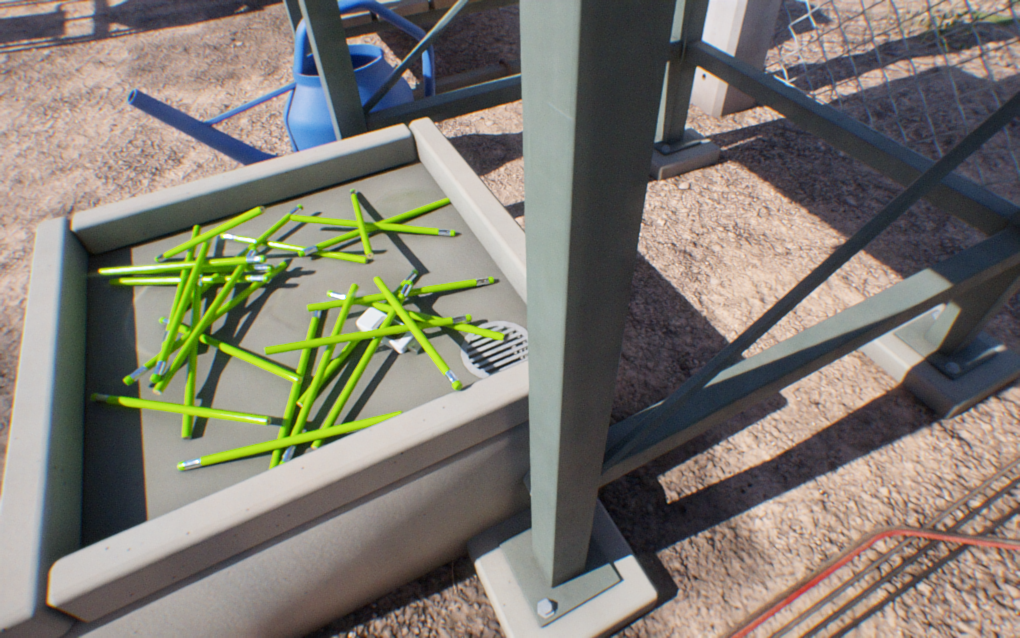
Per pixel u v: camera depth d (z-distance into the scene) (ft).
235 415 1.553
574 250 0.791
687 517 2.085
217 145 2.936
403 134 2.454
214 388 1.720
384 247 2.155
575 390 1.047
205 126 2.872
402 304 1.948
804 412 2.381
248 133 4.073
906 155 2.346
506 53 4.916
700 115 4.111
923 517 2.063
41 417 1.485
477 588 1.931
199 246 2.185
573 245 0.783
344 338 1.710
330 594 1.732
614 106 0.658
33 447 1.424
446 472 1.582
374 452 1.398
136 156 3.895
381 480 1.453
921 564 1.951
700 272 2.979
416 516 1.666
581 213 0.749
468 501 1.761
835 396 2.432
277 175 2.288
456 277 2.034
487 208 2.066
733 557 1.982
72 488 1.443
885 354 2.490
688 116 4.104
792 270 2.975
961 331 2.332
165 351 1.680
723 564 1.967
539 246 0.868
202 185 2.211
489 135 3.970
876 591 1.895
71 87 4.659
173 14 5.780
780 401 2.421
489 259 2.096
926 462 2.212
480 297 1.963
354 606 1.869
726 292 2.874
